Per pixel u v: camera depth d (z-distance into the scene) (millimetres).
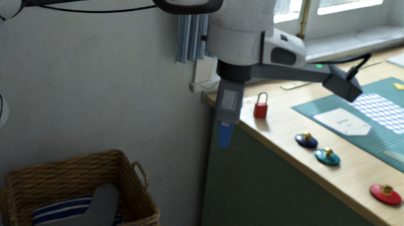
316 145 1094
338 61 510
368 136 1144
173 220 1564
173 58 1303
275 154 1143
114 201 1054
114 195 1076
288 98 1360
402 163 1030
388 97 1363
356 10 1842
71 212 1028
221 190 1396
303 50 505
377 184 947
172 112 1378
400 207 889
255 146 1214
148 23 1217
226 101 519
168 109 1365
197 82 1362
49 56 1108
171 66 1310
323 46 1692
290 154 1070
